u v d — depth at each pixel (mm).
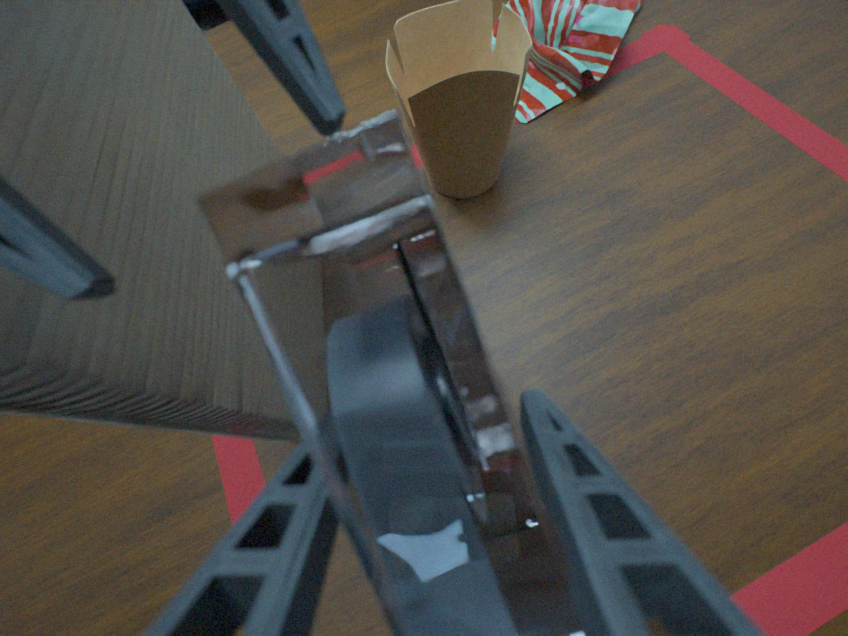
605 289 303
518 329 299
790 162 327
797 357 264
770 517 230
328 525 66
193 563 262
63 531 283
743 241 303
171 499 282
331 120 80
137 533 275
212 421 164
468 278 323
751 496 235
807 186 315
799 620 210
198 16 1927
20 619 263
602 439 259
